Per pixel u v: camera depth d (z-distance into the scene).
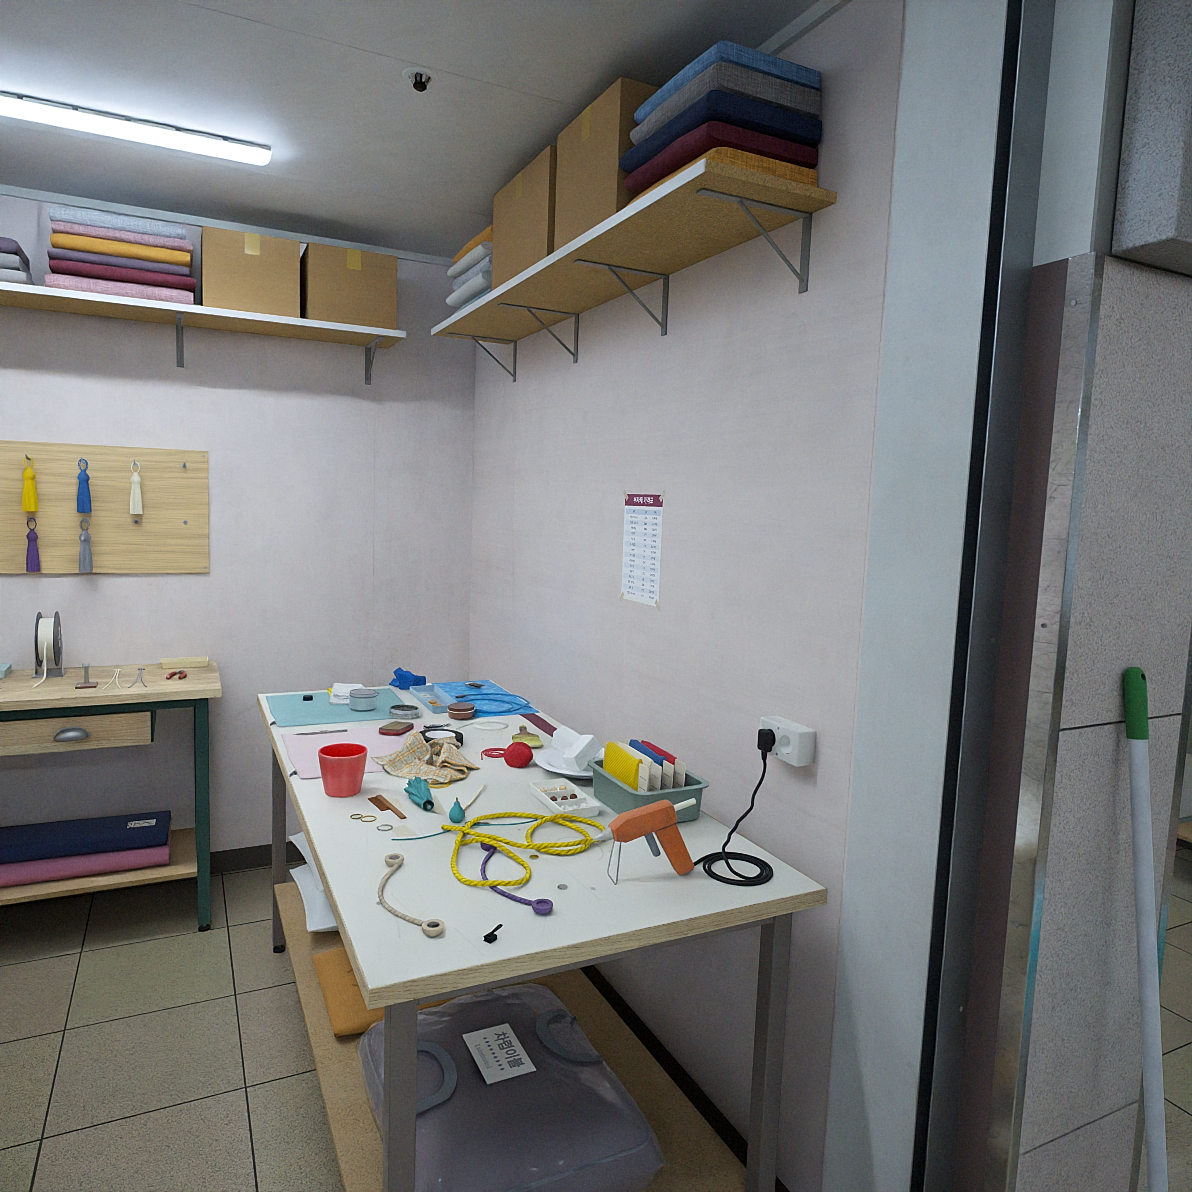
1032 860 1.143
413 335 3.448
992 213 1.124
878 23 1.508
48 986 2.548
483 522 3.504
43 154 2.520
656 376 2.223
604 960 1.344
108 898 3.102
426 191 2.711
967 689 1.167
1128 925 1.252
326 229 3.141
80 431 2.975
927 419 1.296
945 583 1.269
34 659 2.989
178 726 3.219
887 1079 1.387
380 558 3.488
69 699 2.607
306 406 3.296
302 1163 1.913
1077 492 1.090
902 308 1.338
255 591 3.288
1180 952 2.996
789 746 1.706
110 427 3.014
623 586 2.402
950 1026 1.230
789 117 1.589
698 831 1.718
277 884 2.747
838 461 1.614
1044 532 1.121
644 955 2.321
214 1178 1.862
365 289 3.079
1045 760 1.124
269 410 3.239
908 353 1.328
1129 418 1.123
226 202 2.885
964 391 1.234
